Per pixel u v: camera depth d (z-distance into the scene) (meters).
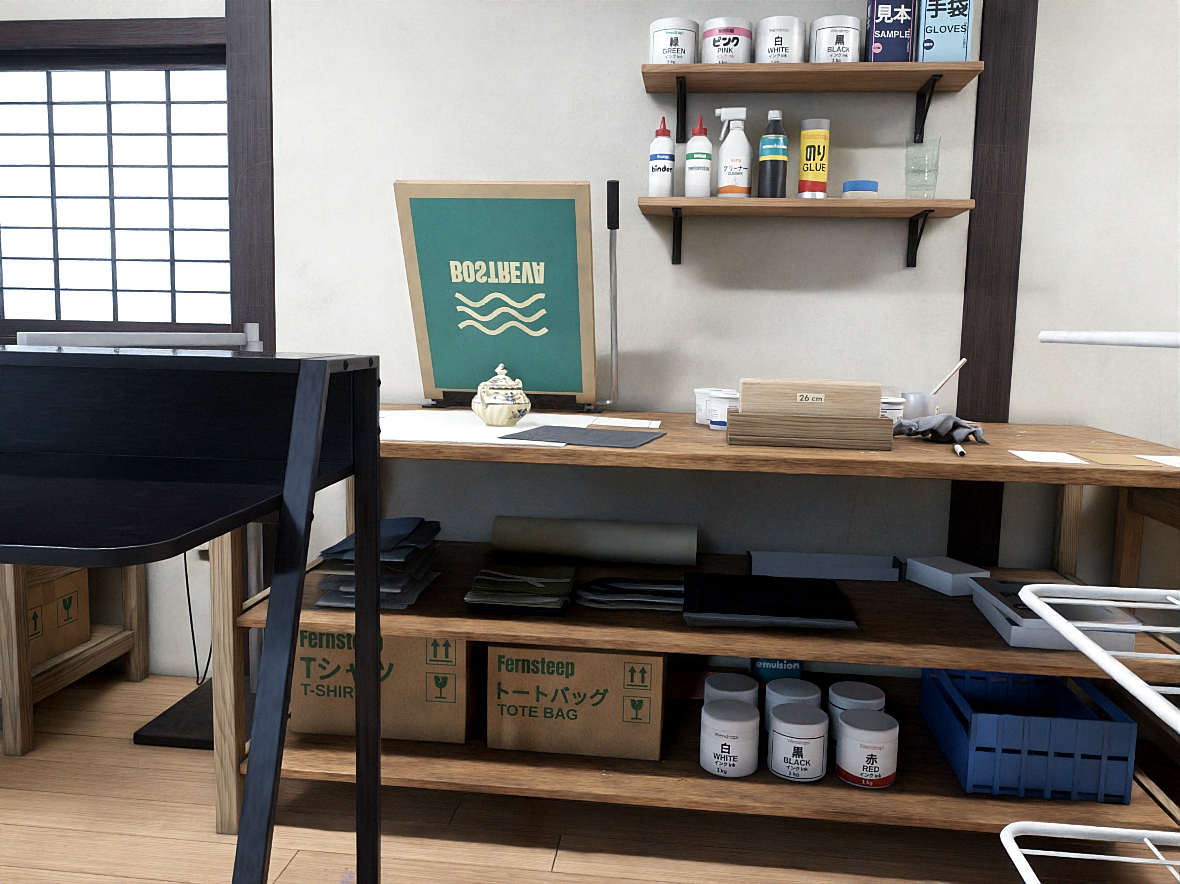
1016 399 2.378
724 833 1.939
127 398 1.383
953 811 1.766
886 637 1.820
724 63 2.178
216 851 1.832
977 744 1.826
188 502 1.051
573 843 1.888
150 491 1.112
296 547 1.099
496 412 1.976
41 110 2.675
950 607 2.030
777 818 2.004
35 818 1.936
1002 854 1.884
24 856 1.800
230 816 1.886
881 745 1.838
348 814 1.981
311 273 2.550
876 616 1.953
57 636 2.434
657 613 1.941
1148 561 2.384
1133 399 2.346
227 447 1.378
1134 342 0.450
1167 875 1.821
